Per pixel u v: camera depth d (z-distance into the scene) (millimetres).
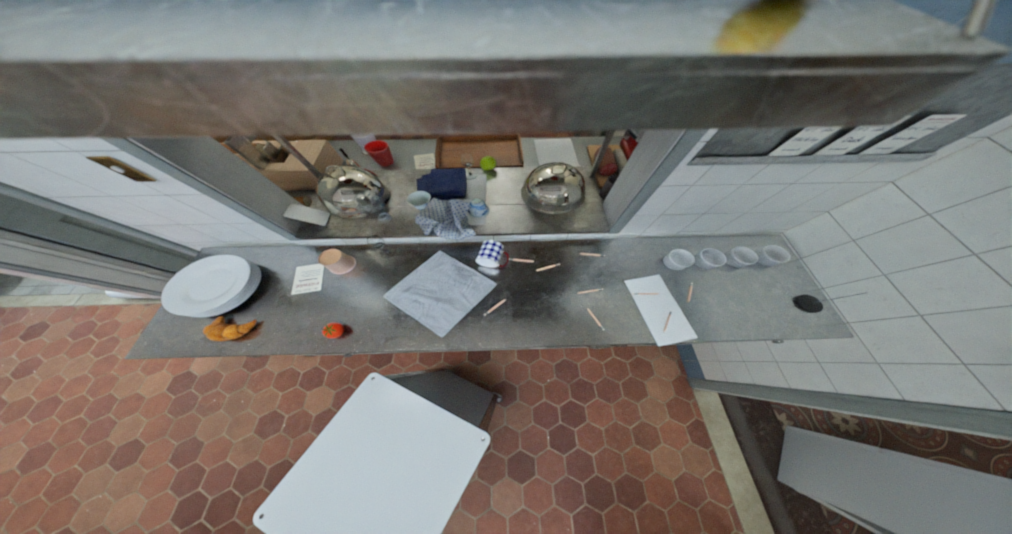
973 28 180
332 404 1424
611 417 1397
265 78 174
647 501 1222
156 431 1358
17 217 1022
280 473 1270
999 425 541
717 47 173
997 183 538
